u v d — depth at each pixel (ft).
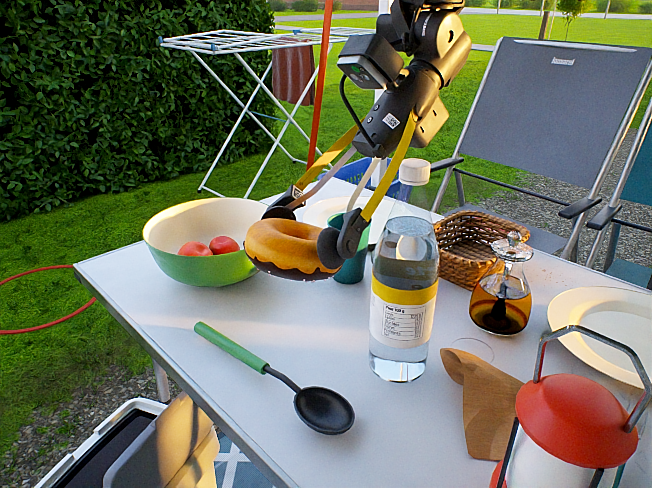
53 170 9.212
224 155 12.003
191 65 10.436
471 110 5.536
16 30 8.087
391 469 1.721
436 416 1.935
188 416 2.748
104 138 9.614
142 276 2.871
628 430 1.198
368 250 3.158
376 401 2.005
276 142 9.355
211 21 10.277
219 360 2.224
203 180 10.204
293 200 1.734
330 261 1.417
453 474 1.704
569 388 1.290
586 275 2.886
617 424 1.204
